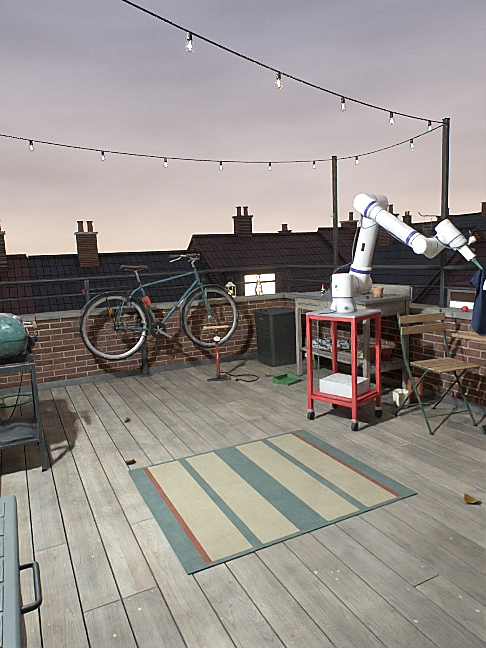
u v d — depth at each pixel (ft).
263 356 18.440
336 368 12.727
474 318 9.706
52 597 6.065
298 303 15.713
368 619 5.481
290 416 12.400
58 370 16.273
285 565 6.492
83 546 7.125
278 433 11.262
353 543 6.915
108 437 11.478
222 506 8.061
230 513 7.831
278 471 9.266
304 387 15.007
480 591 5.847
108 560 6.854
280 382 15.516
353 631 5.318
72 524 7.736
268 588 6.060
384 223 10.410
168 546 7.031
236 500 8.238
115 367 17.140
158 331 16.342
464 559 6.455
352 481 8.738
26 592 6.178
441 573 6.200
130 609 5.800
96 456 10.392
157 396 14.720
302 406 13.165
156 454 10.357
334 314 11.189
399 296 13.675
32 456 10.535
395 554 6.626
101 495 8.653
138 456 10.292
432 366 10.917
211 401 13.977
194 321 18.319
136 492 8.707
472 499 7.921
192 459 9.985
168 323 17.858
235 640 5.263
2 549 4.053
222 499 8.292
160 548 6.991
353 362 10.946
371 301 12.973
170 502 8.266
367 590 5.948
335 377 12.095
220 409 13.213
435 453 9.809
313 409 12.041
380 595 5.868
